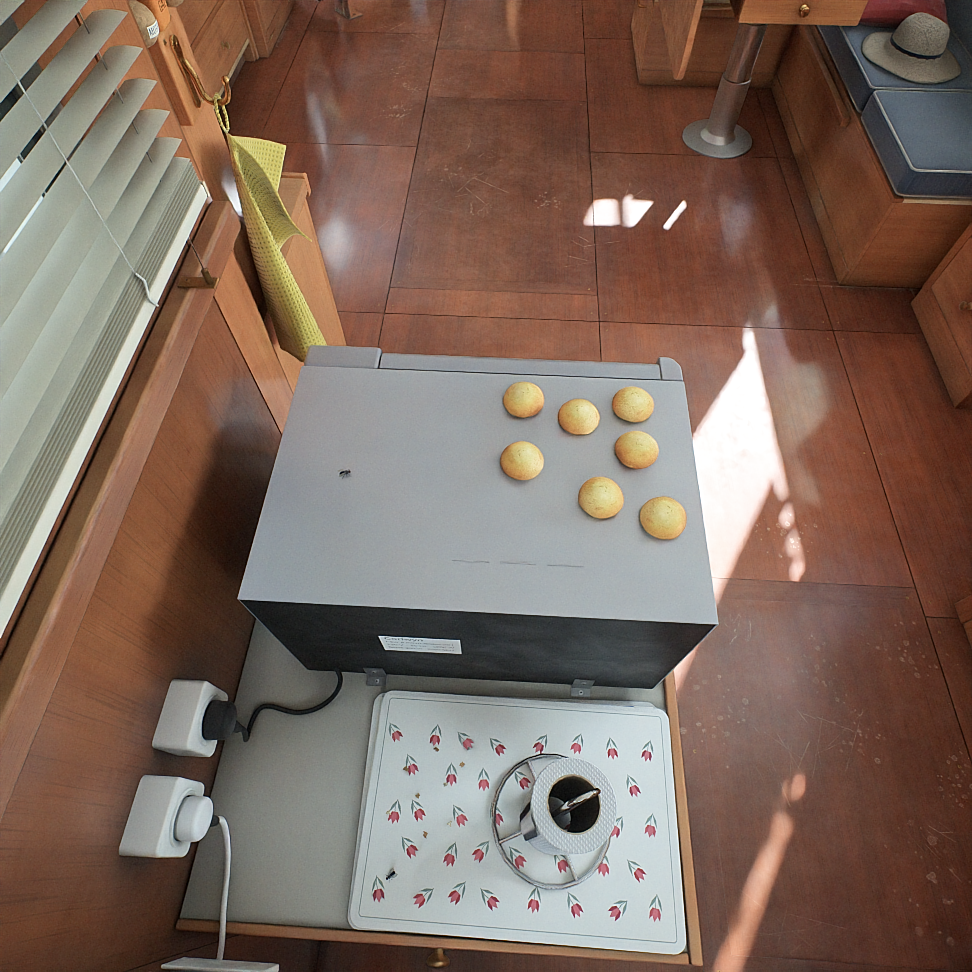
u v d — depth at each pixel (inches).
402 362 28.04
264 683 30.85
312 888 26.43
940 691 58.56
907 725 56.99
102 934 20.85
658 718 29.59
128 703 21.71
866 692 58.52
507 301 85.67
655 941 25.13
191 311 22.88
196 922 25.63
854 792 54.13
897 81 82.84
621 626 22.47
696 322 83.57
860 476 70.92
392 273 89.10
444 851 26.79
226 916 25.92
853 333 82.51
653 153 103.88
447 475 24.88
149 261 18.34
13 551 13.75
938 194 75.19
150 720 23.15
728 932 49.00
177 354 22.05
